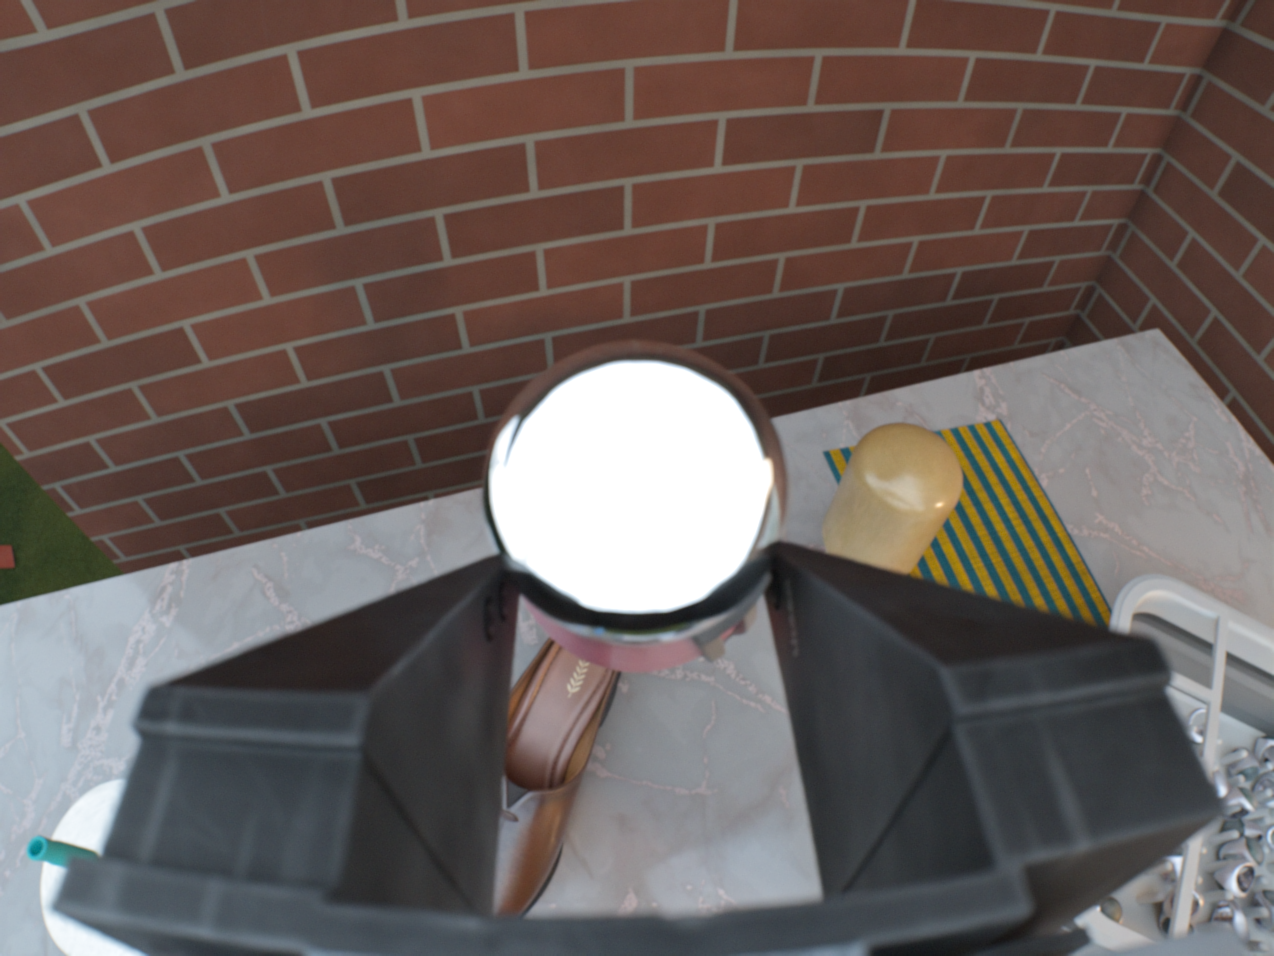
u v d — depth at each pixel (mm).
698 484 119
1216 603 457
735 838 483
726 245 856
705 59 657
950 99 754
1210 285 866
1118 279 1044
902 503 428
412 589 115
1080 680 61
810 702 114
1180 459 690
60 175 544
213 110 557
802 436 702
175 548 1010
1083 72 751
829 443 697
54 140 518
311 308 763
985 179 865
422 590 114
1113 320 1078
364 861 58
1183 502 655
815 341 1040
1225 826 437
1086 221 974
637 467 119
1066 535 631
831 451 689
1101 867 56
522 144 683
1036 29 692
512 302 840
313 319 775
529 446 121
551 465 120
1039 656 63
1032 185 891
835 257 916
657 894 460
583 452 120
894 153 802
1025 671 62
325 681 67
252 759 60
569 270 825
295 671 70
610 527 117
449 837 85
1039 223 955
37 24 444
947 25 673
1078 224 976
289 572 606
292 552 619
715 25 630
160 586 593
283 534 1058
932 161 823
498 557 120
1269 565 607
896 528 442
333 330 796
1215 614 454
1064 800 54
